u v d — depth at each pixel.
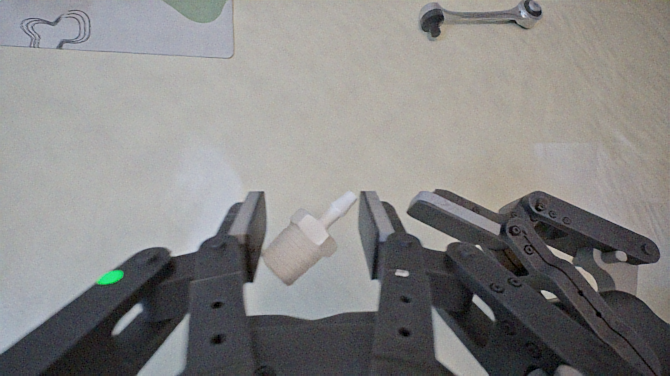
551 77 0.553
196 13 0.417
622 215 0.497
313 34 0.456
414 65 0.485
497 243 0.133
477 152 0.465
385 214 0.113
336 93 0.436
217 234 0.105
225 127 0.383
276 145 0.392
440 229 0.146
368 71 0.460
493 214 0.134
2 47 0.349
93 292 0.072
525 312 0.070
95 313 0.067
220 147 0.375
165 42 0.394
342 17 0.478
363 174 0.409
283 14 0.454
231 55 0.411
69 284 0.301
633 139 0.557
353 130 0.425
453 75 0.498
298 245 0.121
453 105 0.480
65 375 0.059
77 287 0.301
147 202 0.338
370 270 0.112
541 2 0.609
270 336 0.064
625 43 0.637
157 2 0.408
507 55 0.542
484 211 0.134
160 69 0.385
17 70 0.345
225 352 0.054
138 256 0.083
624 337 0.107
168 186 0.348
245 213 0.111
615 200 0.503
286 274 0.119
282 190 0.377
